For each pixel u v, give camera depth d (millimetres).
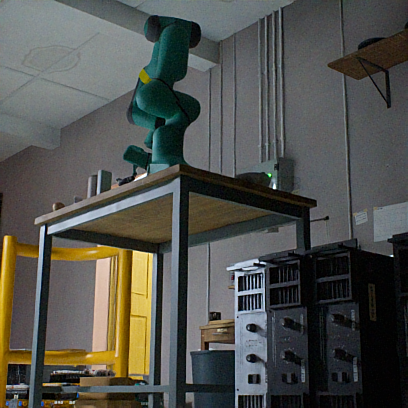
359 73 4777
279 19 5621
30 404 2722
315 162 5101
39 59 6572
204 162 6086
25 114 7850
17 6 5686
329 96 5107
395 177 4548
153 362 3101
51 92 7278
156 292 3175
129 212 2707
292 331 1799
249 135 5700
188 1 5589
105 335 7054
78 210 2686
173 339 2123
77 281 7374
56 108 7679
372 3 4946
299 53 5420
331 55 5161
